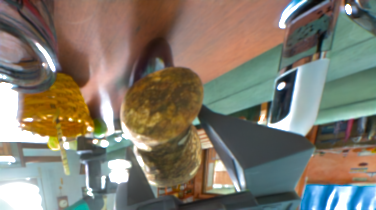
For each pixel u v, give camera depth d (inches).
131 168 5.30
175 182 6.41
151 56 7.44
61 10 6.18
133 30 7.34
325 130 96.55
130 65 9.80
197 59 9.75
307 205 106.04
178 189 165.39
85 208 16.22
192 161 5.37
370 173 90.47
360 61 8.97
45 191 84.86
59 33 7.18
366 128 87.44
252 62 11.71
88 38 7.58
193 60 9.82
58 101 8.72
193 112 3.14
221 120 2.98
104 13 6.44
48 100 8.47
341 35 8.50
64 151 9.42
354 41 8.34
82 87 11.86
